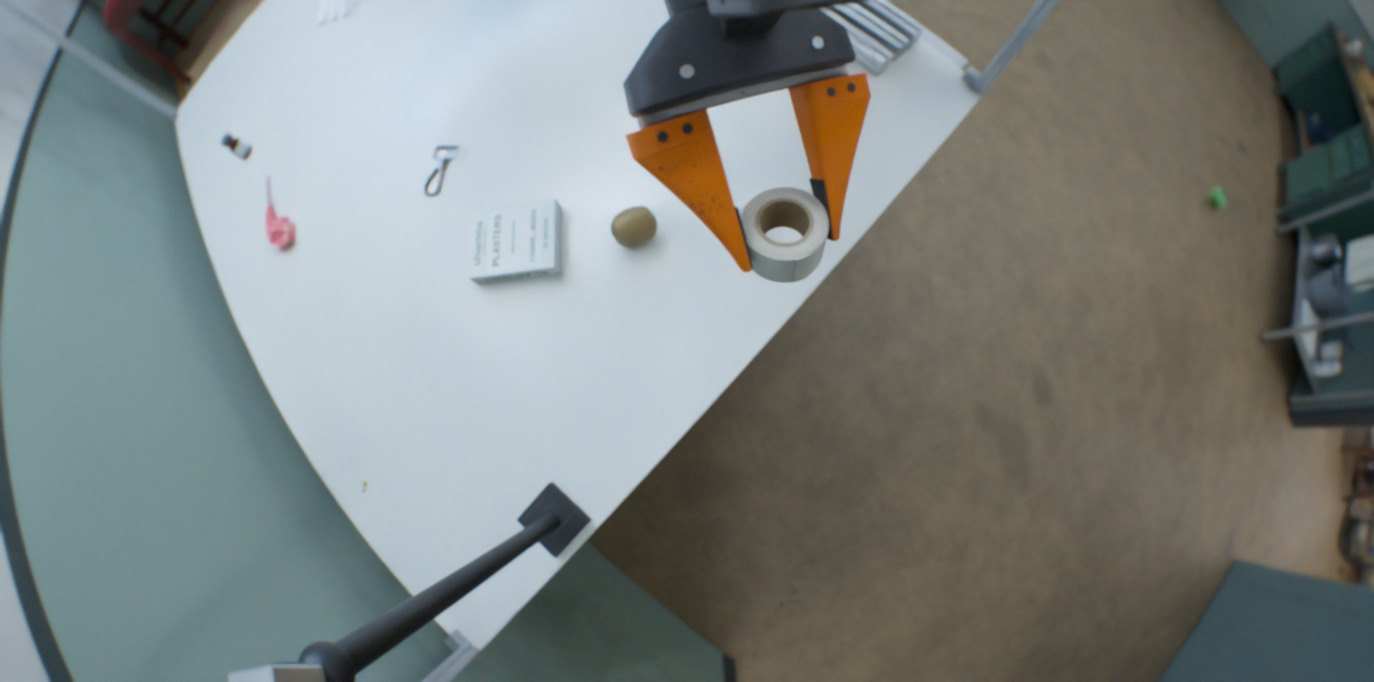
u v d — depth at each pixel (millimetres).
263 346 487
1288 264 1293
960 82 526
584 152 511
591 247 498
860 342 1240
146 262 398
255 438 470
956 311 1249
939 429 1214
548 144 513
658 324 489
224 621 248
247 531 356
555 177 508
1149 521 1173
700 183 195
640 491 1198
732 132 513
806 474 1203
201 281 533
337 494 467
